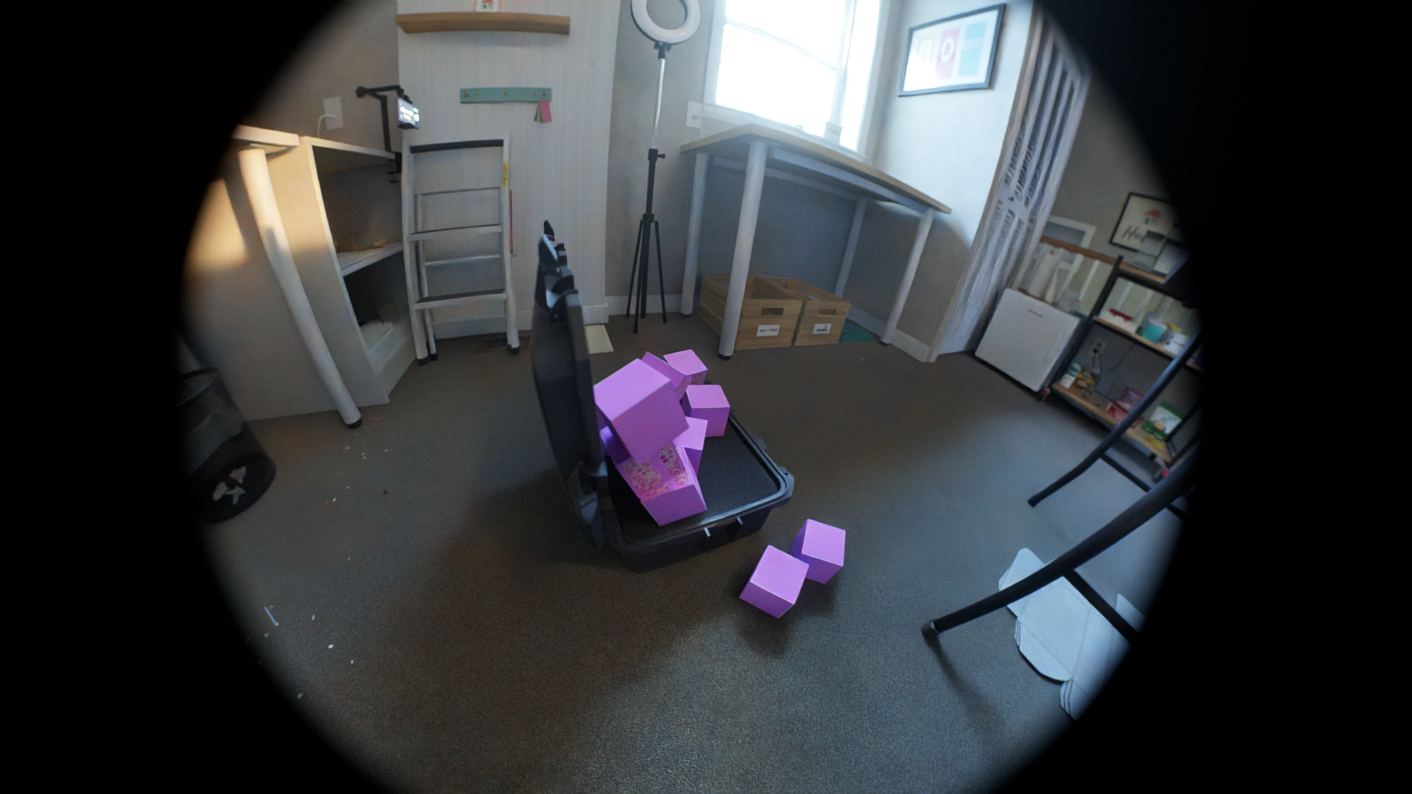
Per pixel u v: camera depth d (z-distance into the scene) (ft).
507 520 1.703
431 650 0.970
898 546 1.764
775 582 1.350
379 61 1.805
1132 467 2.459
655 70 3.032
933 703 0.915
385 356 2.529
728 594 1.499
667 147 3.696
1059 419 3.515
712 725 0.931
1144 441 2.359
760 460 1.884
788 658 1.198
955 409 3.426
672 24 2.714
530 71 2.392
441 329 3.558
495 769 0.651
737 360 3.880
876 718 0.908
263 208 0.992
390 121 2.231
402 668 0.856
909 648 1.180
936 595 1.430
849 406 3.240
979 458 2.593
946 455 2.618
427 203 2.738
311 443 1.761
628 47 2.760
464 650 1.022
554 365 0.734
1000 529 1.817
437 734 0.690
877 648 1.205
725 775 0.754
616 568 1.569
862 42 3.565
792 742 0.860
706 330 4.602
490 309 3.749
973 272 3.860
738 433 2.096
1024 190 3.500
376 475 1.717
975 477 2.349
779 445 2.610
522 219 3.318
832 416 3.048
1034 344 3.983
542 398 0.758
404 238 2.482
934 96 3.282
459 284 3.405
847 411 3.152
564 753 0.766
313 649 0.741
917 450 2.666
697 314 5.159
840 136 4.336
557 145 2.988
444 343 3.528
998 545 1.692
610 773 0.730
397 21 1.431
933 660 1.101
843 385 3.633
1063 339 3.482
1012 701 0.817
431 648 0.978
